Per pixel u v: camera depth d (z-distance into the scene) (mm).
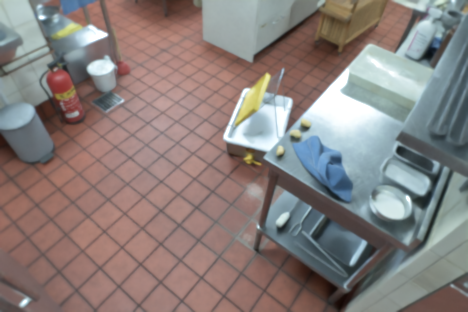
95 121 2476
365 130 1340
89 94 2674
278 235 1640
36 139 2067
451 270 932
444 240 879
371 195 1061
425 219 1011
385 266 1331
